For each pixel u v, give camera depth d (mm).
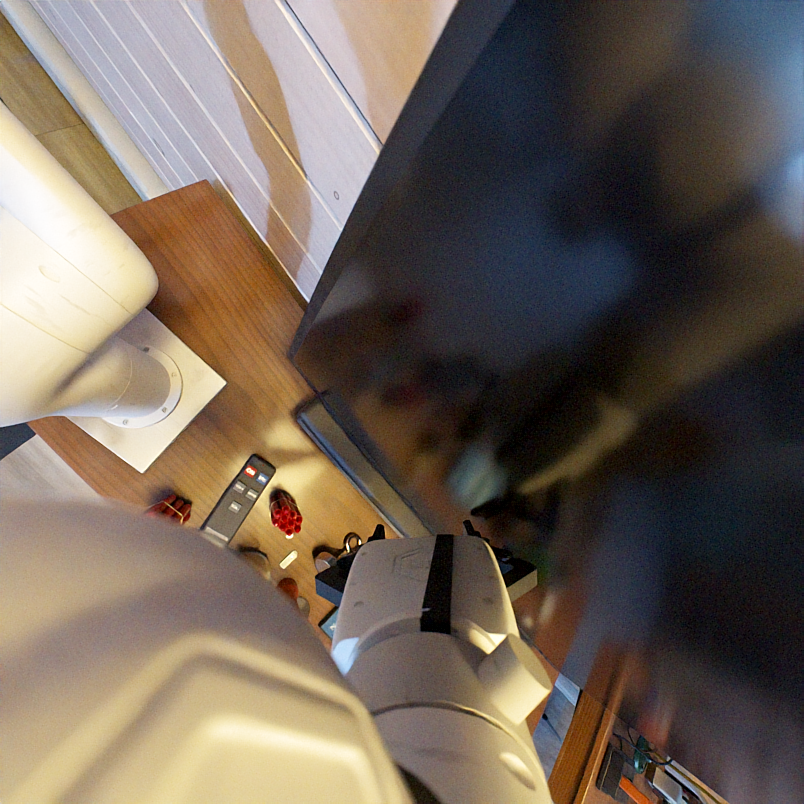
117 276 164
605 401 86
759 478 64
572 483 124
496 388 121
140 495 370
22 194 119
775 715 119
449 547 177
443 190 79
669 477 85
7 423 149
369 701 72
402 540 199
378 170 90
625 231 56
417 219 93
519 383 110
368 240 116
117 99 573
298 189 330
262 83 252
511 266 81
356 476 438
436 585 128
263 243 508
